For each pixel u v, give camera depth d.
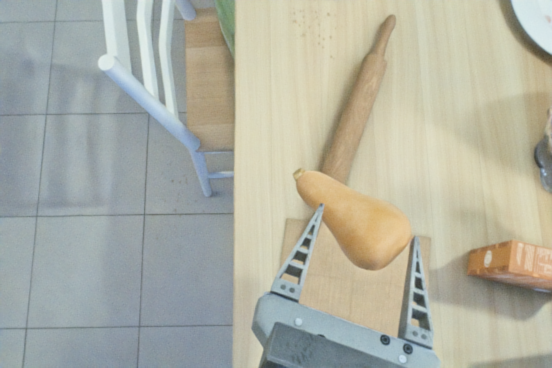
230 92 1.058
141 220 1.461
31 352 1.384
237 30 0.764
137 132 1.519
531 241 0.692
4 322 1.401
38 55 1.577
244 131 0.729
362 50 0.755
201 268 1.430
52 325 1.399
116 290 1.418
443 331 0.667
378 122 0.730
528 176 0.712
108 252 1.441
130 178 1.488
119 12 0.717
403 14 0.768
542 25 0.744
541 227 0.696
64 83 1.555
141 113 1.532
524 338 0.664
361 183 0.711
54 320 1.402
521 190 0.707
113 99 1.543
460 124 0.729
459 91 0.740
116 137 1.516
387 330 0.663
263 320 0.348
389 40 0.759
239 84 0.745
